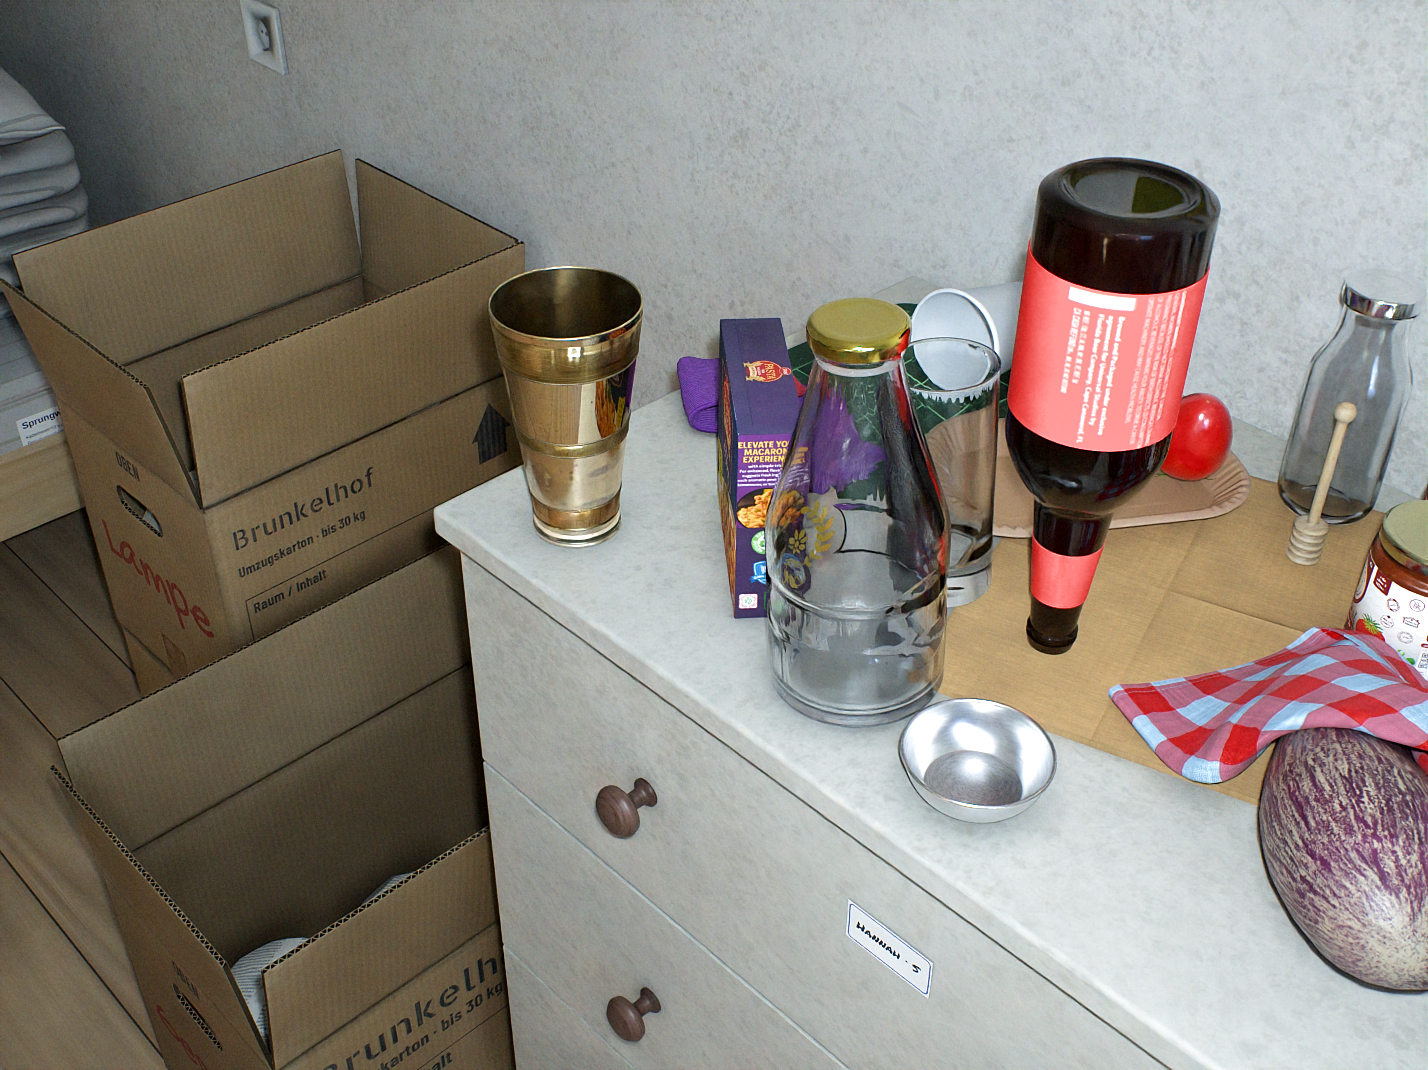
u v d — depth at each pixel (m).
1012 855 0.783
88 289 1.677
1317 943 0.677
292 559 1.628
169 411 1.805
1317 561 0.970
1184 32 1.041
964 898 0.769
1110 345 0.745
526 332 0.955
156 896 1.365
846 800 0.813
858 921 0.869
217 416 1.470
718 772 0.914
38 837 2.046
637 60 1.453
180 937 1.384
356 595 1.669
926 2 1.185
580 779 1.049
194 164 2.242
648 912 1.058
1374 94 0.966
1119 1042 0.746
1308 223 1.033
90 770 1.519
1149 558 0.974
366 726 1.753
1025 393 0.790
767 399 0.880
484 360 1.698
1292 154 1.021
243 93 2.045
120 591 1.823
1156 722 0.842
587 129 1.549
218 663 1.576
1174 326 0.745
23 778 2.131
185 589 1.652
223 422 1.479
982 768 0.831
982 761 0.835
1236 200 1.065
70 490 2.264
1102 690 0.876
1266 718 0.779
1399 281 0.933
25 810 2.084
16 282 2.213
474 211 1.760
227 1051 1.490
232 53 2.021
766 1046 1.013
